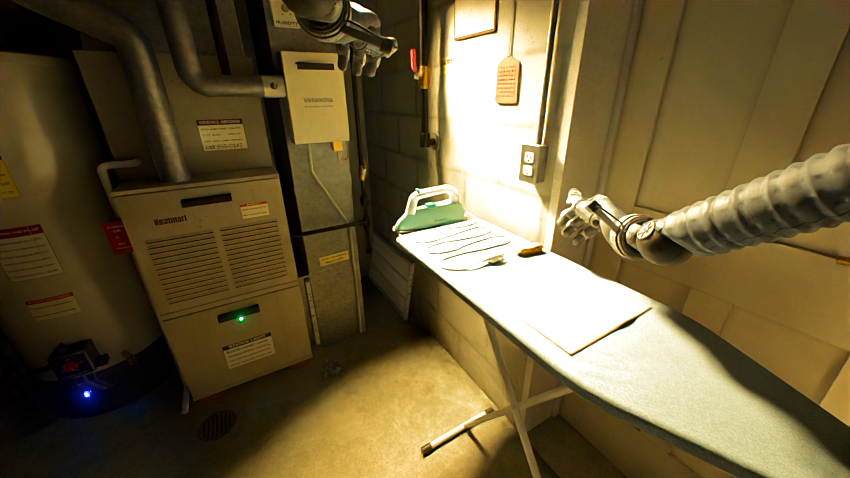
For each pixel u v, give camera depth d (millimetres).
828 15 607
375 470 1239
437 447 1317
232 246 1345
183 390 1585
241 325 1473
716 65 767
